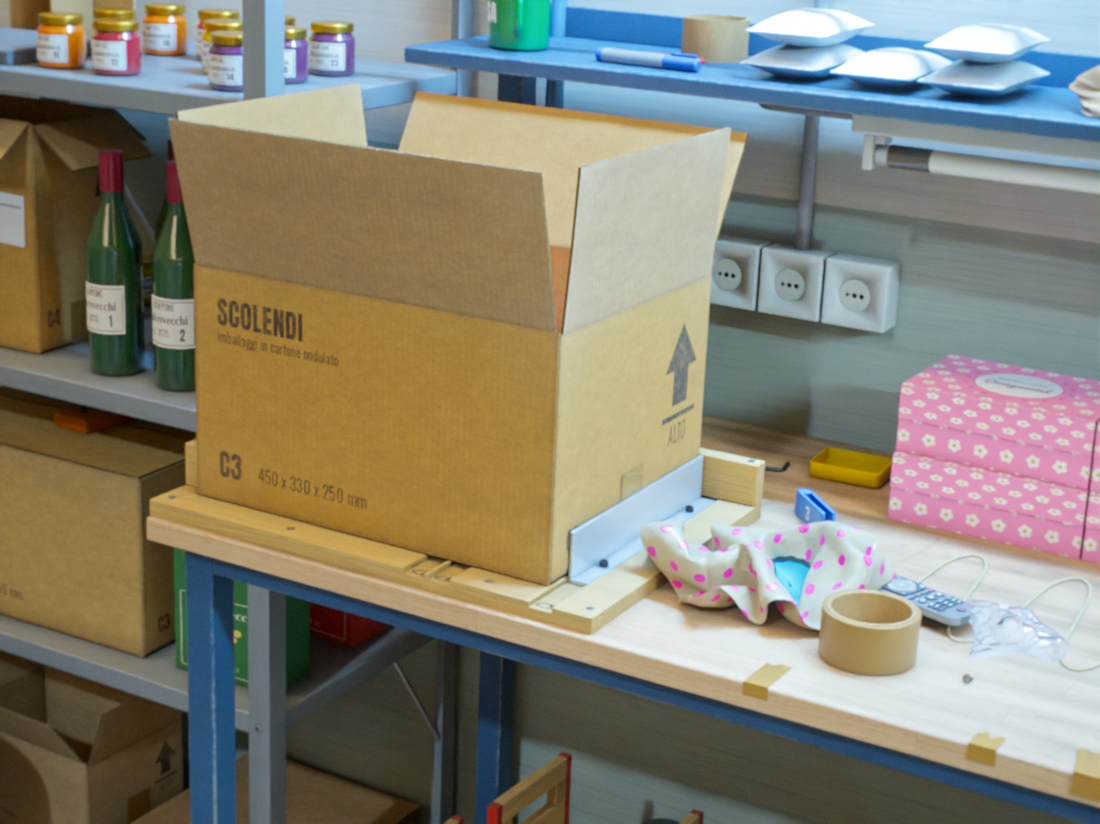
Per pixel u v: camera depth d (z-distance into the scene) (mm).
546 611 1852
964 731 1666
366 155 1832
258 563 2019
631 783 2771
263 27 2193
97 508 2594
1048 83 2184
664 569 1929
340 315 1945
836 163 2377
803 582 1914
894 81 2061
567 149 2214
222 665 2162
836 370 2446
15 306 2605
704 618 1881
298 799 2940
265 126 2120
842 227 2394
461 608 1894
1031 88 2163
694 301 2066
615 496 1985
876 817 2576
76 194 2611
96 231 2474
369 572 1954
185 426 2412
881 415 2429
